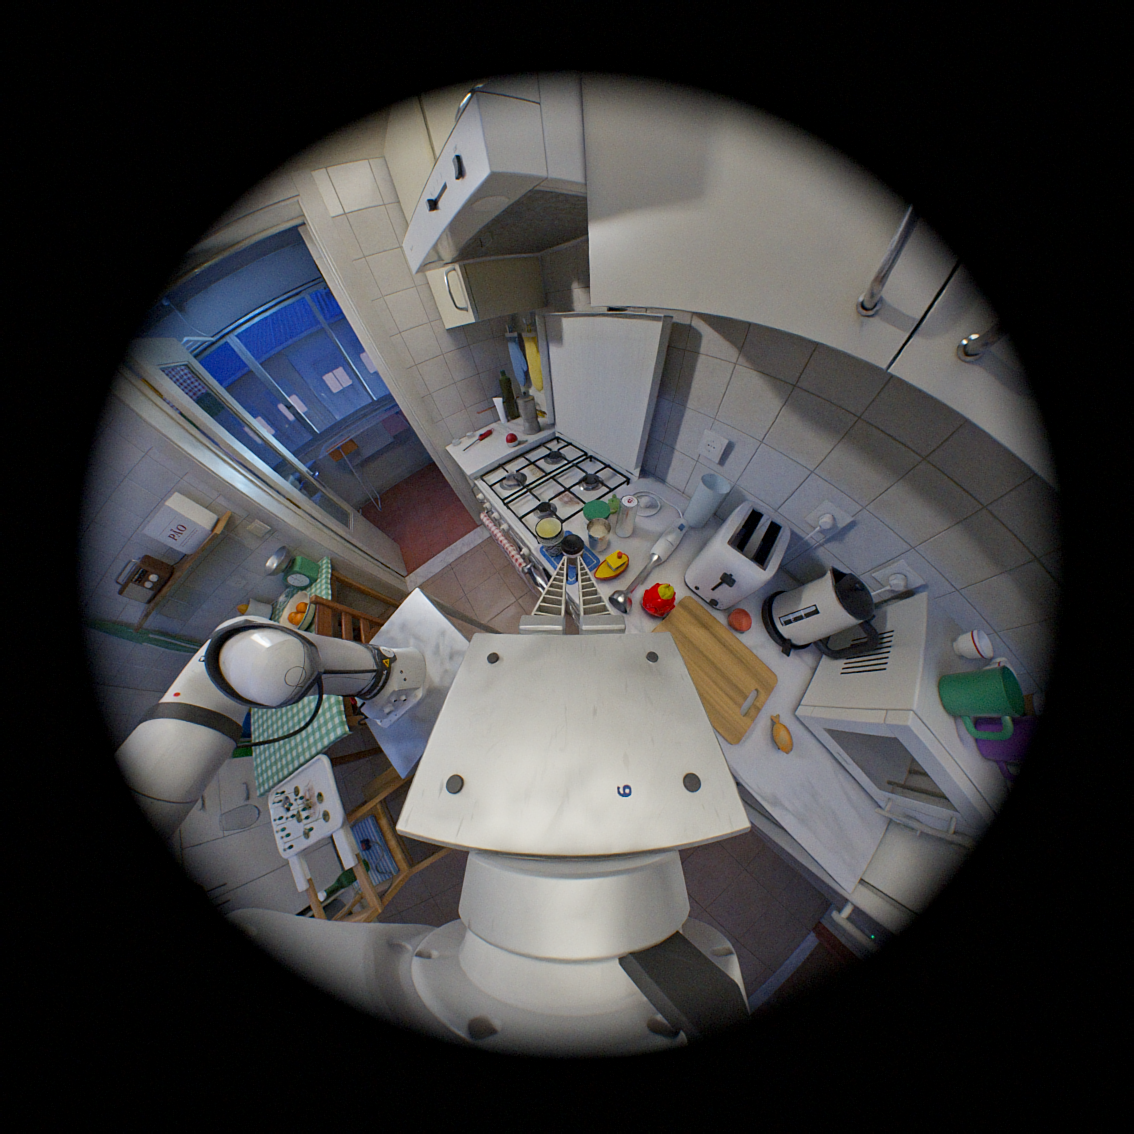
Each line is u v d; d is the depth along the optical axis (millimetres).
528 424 1025
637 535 678
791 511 467
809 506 419
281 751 472
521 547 940
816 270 80
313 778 441
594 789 53
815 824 240
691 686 83
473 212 153
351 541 1229
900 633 243
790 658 441
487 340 855
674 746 63
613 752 63
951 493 159
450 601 1597
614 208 135
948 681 137
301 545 862
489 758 61
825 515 378
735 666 443
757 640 479
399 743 389
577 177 114
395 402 1908
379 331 566
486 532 1923
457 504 2172
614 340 515
